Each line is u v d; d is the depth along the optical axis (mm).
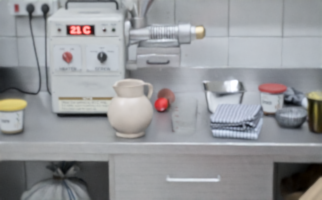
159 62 2411
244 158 2248
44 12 2691
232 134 2245
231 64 2777
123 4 2470
